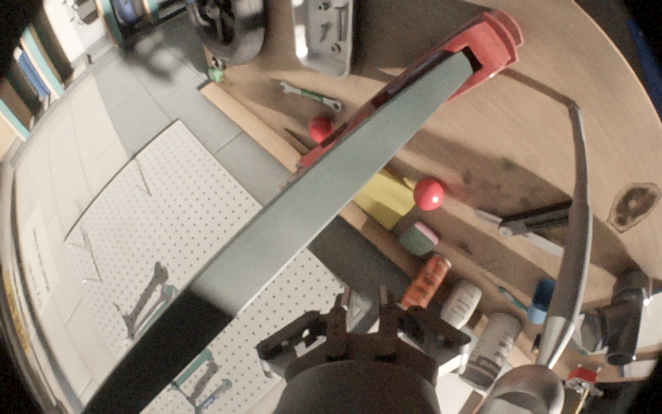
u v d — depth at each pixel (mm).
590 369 294
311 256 585
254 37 358
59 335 344
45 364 260
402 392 66
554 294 71
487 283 468
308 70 398
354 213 624
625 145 108
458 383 505
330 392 67
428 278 506
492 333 465
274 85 506
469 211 375
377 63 297
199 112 706
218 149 666
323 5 258
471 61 89
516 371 56
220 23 387
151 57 796
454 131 293
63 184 524
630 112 85
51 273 408
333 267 597
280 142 668
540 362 56
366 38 274
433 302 598
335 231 631
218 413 403
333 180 56
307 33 317
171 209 568
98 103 669
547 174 221
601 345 129
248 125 675
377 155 61
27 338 253
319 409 60
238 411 417
